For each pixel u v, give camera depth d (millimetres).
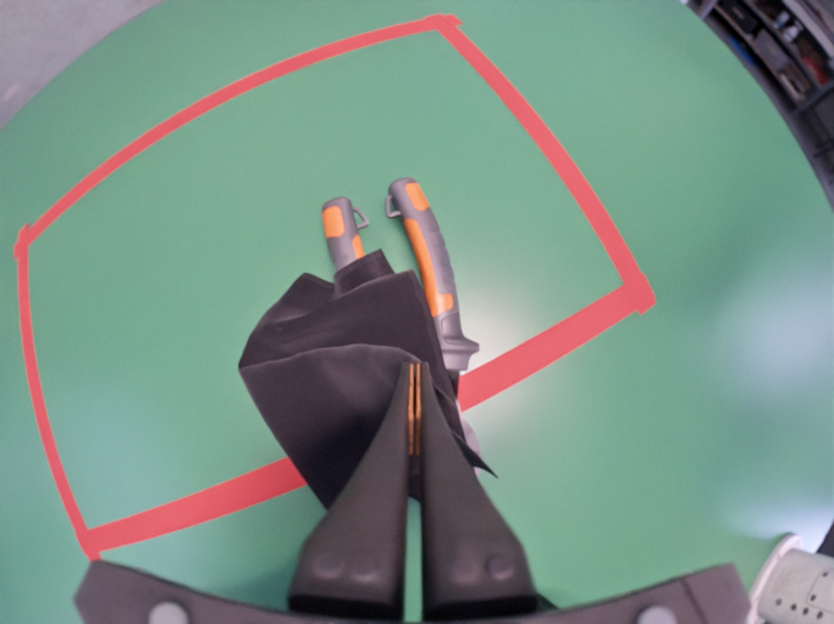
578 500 210
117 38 279
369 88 260
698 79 301
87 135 247
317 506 204
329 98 256
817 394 232
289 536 199
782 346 239
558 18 297
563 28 293
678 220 253
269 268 229
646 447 218
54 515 181
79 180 237
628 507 209
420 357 199
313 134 249
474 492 68
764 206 269
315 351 198
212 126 249
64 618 155
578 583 198
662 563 200
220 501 200
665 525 207
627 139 265
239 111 252
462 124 256
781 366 235
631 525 207
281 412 200
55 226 228
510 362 225
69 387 205
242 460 206
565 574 199
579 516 208
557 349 228
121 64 267
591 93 273
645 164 261
